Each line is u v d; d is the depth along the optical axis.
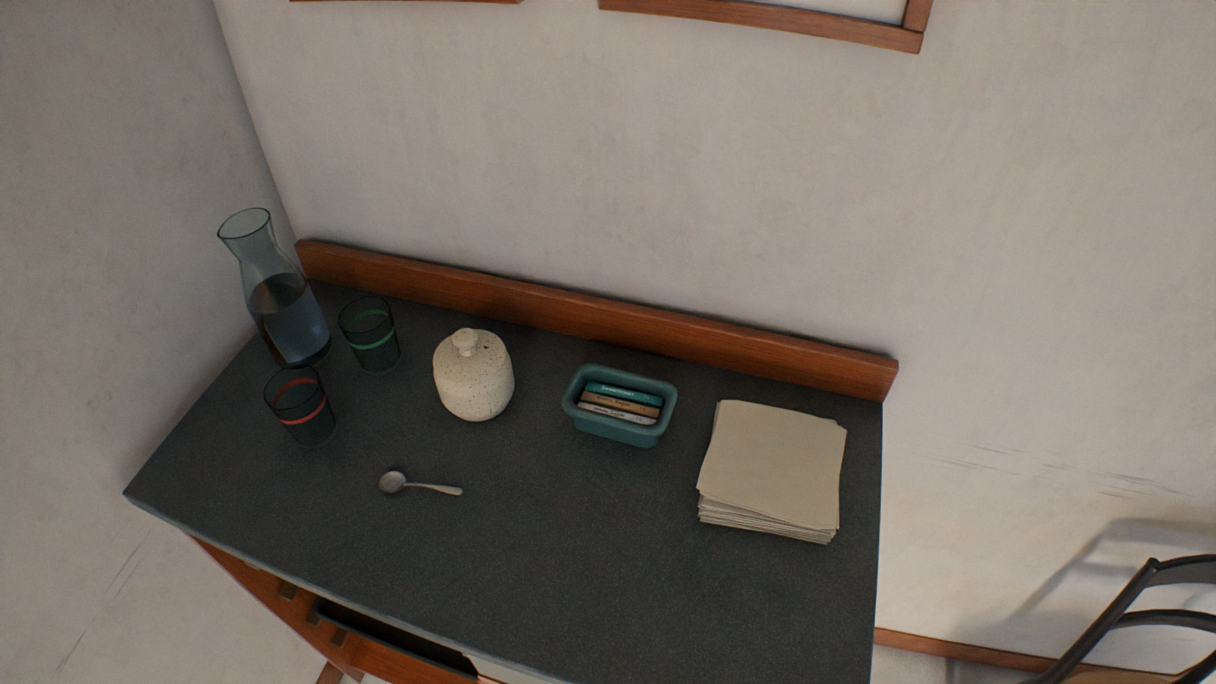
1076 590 1.068
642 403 0.784
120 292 0.680
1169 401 0.708
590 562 0.664
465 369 0.738
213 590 0.924
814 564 0.661
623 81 0.652
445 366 0.743
